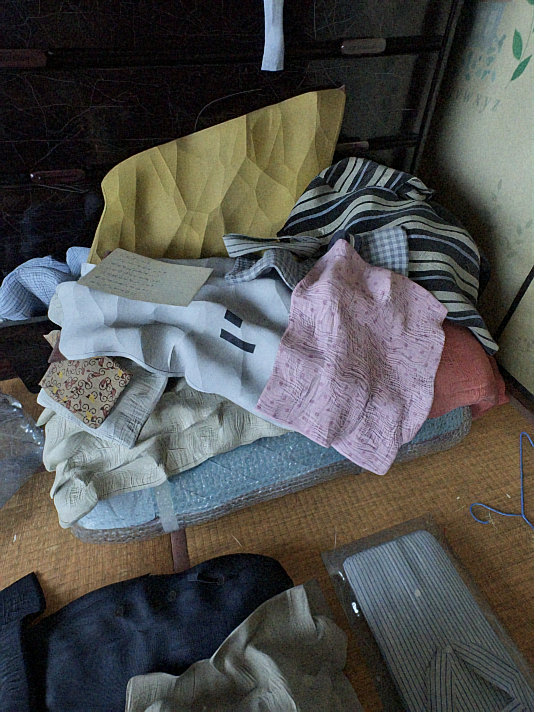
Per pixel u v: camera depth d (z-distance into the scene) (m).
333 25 0.719
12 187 0.739
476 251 0.783
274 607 0.594
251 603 0.596
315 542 0.712
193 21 0.657
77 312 0.630
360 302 0.637
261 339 0.590
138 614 0.570
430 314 0.710
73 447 0.607
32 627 0.589
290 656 0.555
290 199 0.802
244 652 0.561
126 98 0.698
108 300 0.613
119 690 0.535
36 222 0.790
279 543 0.711
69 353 0.586
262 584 0.612
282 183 0.790
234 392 0.587
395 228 0.716
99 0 0.610
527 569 0.683
